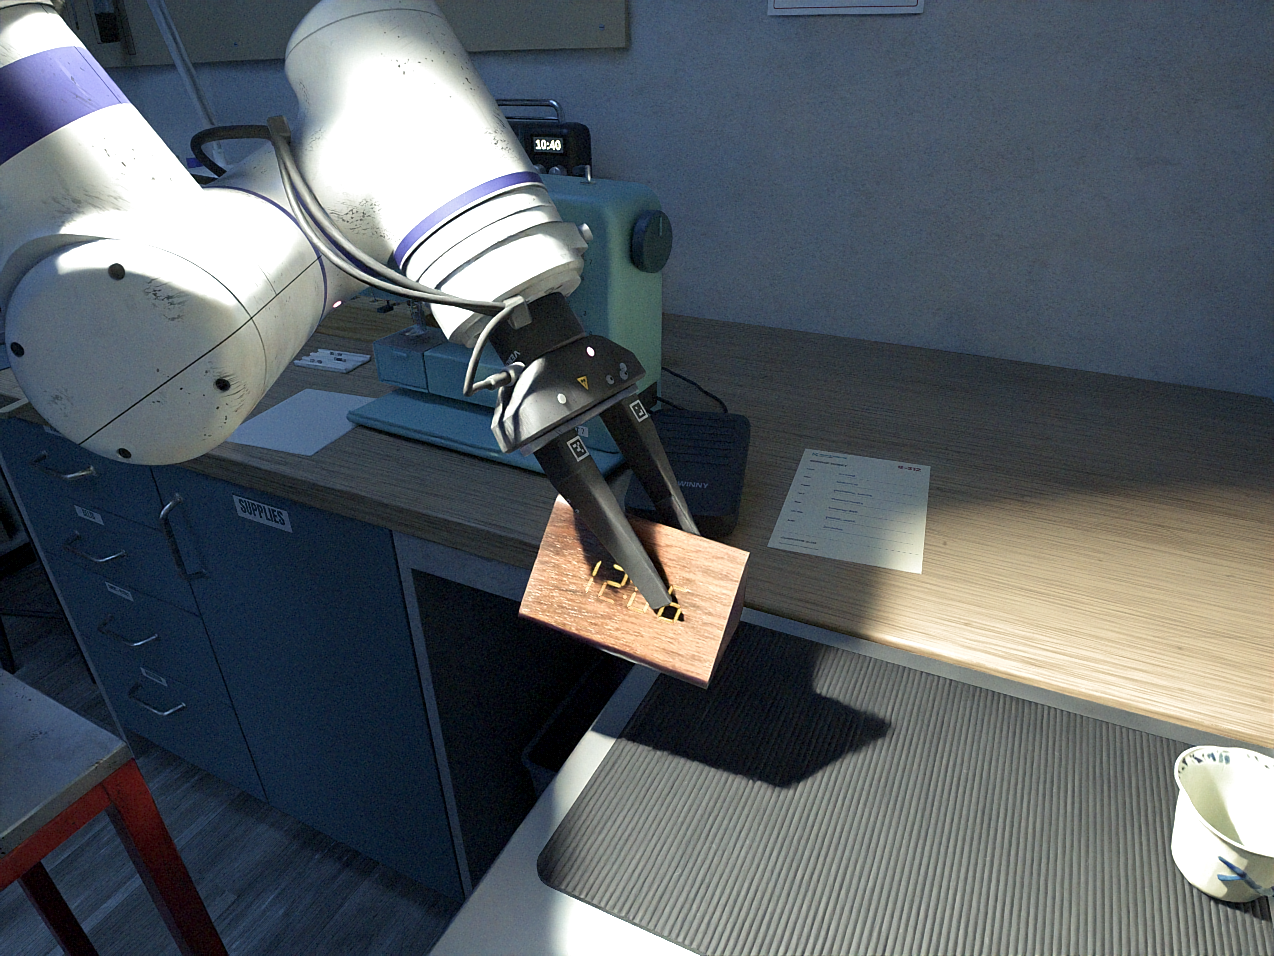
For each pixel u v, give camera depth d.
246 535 1.051
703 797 0.500
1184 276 1.038
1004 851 0.460
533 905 0.441
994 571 0.712
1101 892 0.434
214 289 0.316
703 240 1.319
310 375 1.168
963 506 0.812
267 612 1.115
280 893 1.380
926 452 0.919
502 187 0.434
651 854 0.464
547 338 0.458
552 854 0.465
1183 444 0.928
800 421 0.999
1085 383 1.096
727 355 1.210
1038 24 0.989
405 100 0.422
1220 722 0.547
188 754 1.490
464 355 0.968
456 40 0.452
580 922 0.432
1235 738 0.543
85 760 0.519
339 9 0.417
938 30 1.041
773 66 1.153
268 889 1.387
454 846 1.181
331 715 1.163
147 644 1.308
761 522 0.792
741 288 1.327
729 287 1.335
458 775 1.106
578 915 0.436
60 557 1.370
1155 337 1.085
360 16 0.418
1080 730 0.540
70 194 0.299
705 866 0.457
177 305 0.307
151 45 1.649
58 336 0.308
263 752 1.329
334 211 0.438
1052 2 0.972
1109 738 0.532
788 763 0.522
